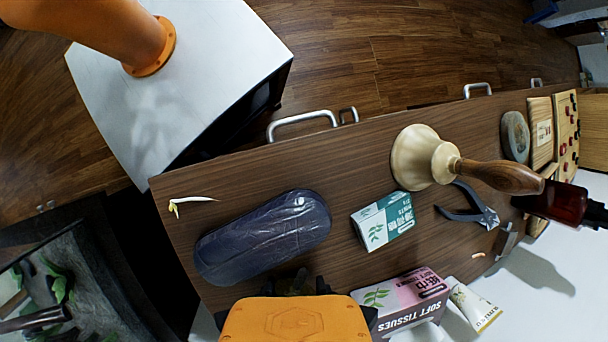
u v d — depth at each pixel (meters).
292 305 0.141
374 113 1.059
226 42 0.329
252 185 0.220
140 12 0.205
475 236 0.283
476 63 1.120
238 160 0.215
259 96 0.763
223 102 0.343
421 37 1.041
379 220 0.222
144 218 0.360
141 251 0.315
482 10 1.082
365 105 1.047
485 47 1.119
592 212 0.113
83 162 0.860
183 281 0.419
